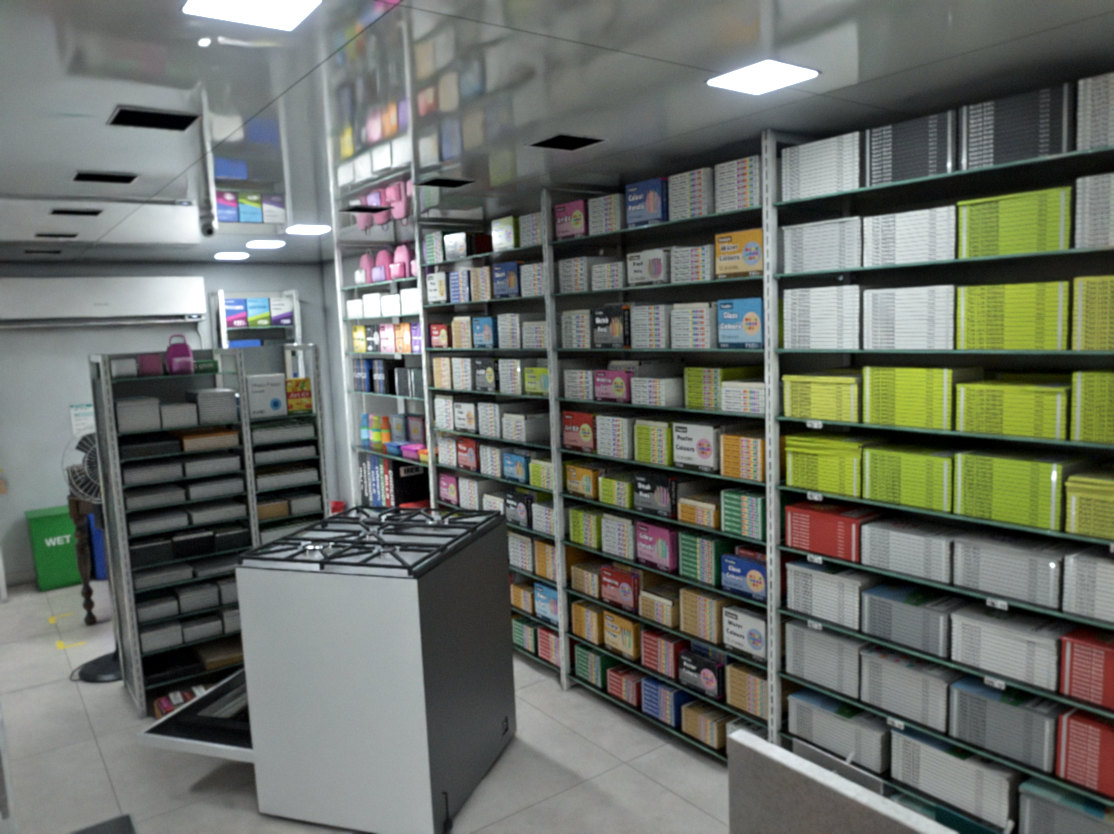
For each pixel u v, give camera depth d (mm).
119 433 3485
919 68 1945
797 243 2514
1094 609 1931
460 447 4360
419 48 1672
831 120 2449
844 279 2827
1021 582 2069
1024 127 1946
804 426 3056
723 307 2776
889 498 2348
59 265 5718
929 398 2218
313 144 2488
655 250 3109
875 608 2423
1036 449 2314
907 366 2344
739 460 2783
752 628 2814
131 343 6027
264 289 6574
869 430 2836
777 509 2662
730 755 698
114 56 1631
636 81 1970
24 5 1359
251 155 2601
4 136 2210
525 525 3911
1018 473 2042
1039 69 1983
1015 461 2045
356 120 2226
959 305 2121
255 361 4232
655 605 3216
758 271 2643
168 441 3621
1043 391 1980
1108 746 1936
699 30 1633
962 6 1548
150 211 3641
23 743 3418
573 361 3715
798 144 2618
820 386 2493
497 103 2117
